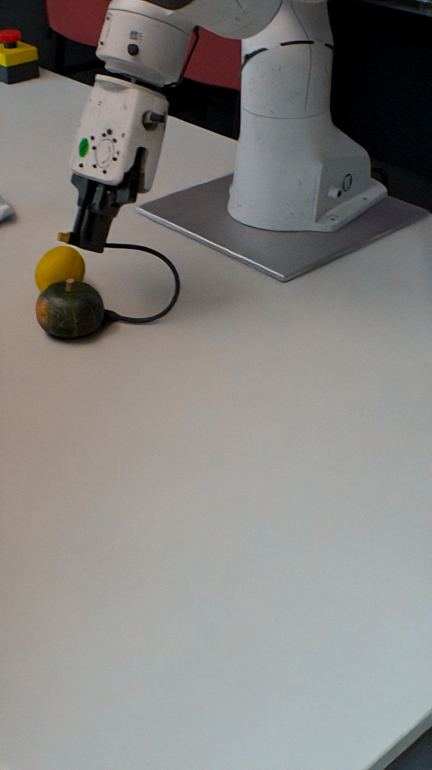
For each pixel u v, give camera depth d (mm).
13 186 1456
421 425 972
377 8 3489
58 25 3832
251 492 891
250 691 712
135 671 727
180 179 1475
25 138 1617
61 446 947
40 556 825
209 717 693
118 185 1086
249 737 680
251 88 1245
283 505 876
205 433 963
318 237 1293
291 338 1105
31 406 1001
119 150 1038
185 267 1245
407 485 898
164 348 1090
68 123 1673
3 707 701
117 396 1015
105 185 1062
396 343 1096
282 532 848
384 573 807
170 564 817
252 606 778
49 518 863
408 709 698
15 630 759
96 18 3643
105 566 815
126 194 1047
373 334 1112
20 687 715
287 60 1206
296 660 734
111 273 1233
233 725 688
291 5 1230
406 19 3420
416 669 727
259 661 734
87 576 806
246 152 1294
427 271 1234
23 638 753
